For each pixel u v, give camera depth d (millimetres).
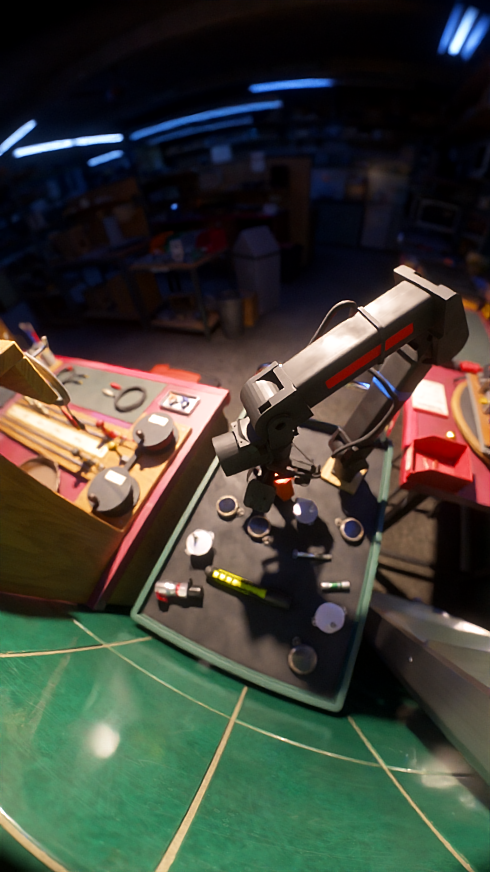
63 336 2765
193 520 539
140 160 4056
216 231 1965
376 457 612
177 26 733
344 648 384
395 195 3685
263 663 378
